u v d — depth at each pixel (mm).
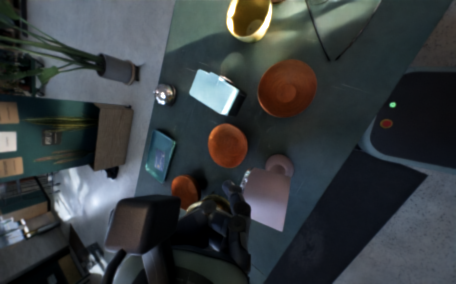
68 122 1604
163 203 58
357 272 1056
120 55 2128
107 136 1952
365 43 270
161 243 61
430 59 805
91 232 3288
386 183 934
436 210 850
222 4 391
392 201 929
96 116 1909
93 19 2372
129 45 2009
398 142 709
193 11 435
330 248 1116
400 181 904
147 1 1767
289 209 362
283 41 332
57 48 1359
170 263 67
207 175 471
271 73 317
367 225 999
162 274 64
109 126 1919
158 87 471
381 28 259
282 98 338
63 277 3700
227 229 117
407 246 921
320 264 1160
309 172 334
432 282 886
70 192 3666
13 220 4024
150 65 1854
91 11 2377
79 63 1507
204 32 425
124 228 50
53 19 3109
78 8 2565
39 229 3984
